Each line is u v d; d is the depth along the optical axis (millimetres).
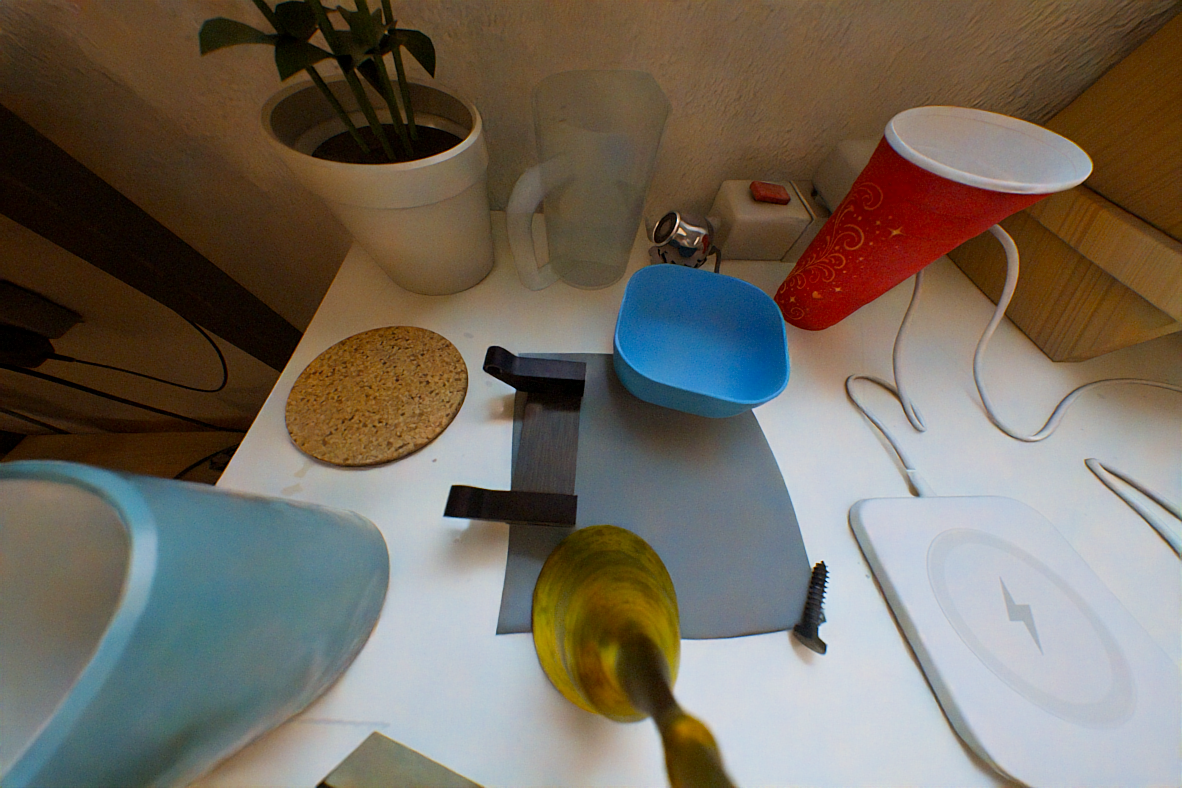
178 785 80
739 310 208
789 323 241
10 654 96
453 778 114
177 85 230
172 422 733
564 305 236
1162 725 135
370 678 128
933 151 183
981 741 127
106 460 633
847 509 174
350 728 122
